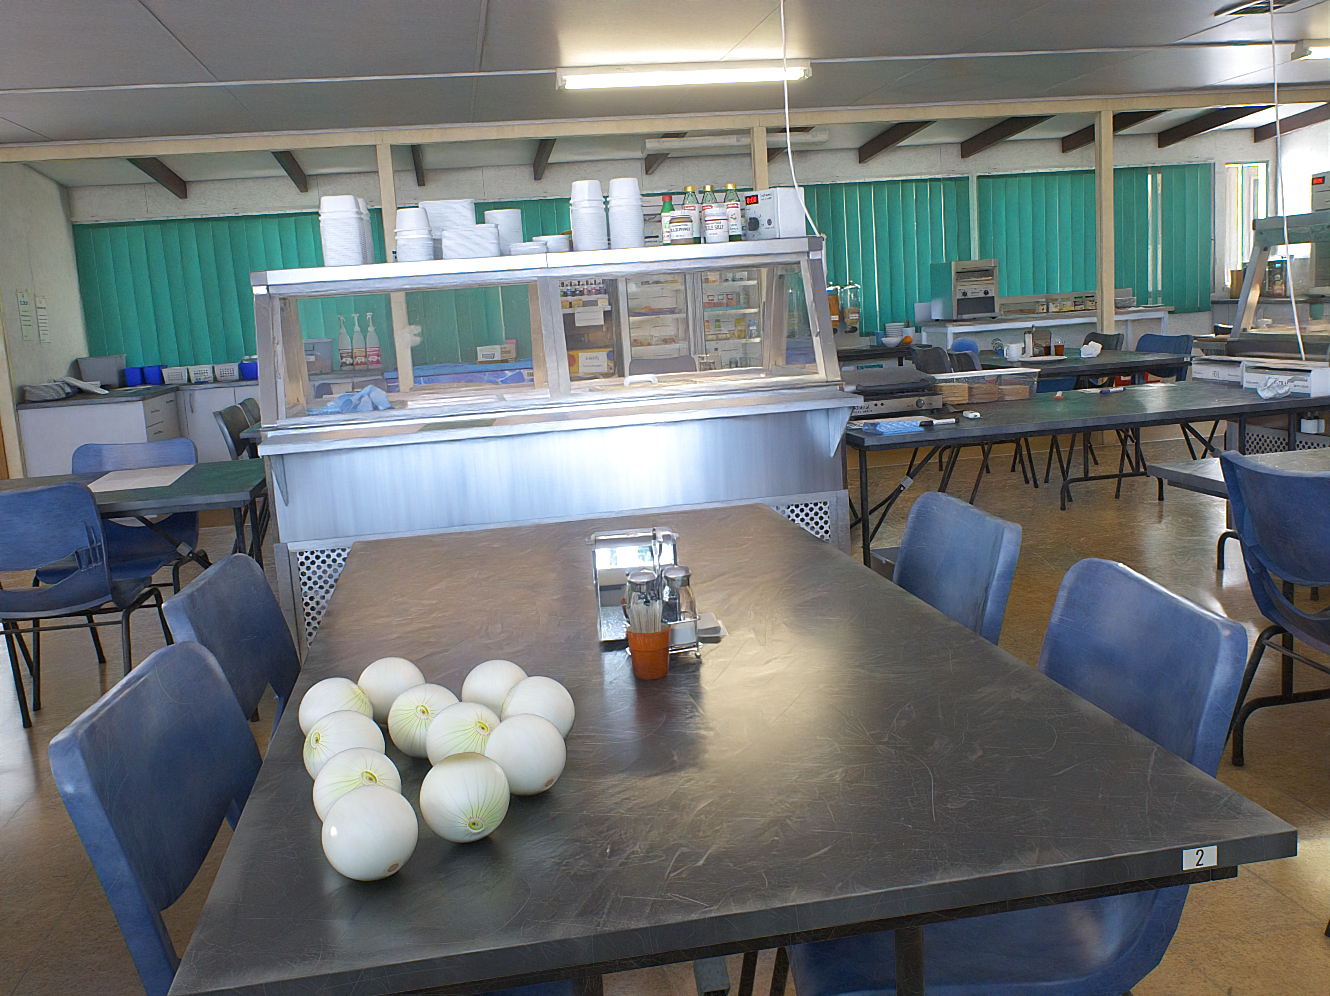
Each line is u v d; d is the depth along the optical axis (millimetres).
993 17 5457
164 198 8876
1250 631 4062
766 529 2468
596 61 5851
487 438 3735
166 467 4319
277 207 8915
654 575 1607
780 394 3848
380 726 1439
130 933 1183
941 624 1706
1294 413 4395
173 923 2561
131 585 3721
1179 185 10079
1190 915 2323
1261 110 8786
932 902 980
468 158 8861
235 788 1555
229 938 964
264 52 5173
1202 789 1116
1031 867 992
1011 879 989
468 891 1016
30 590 3762
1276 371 4245
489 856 1078
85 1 4199
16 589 3771
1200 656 1354
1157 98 8208
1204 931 2264
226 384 8390
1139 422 4019
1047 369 6108
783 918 960
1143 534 5632
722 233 3959
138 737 1377
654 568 1695
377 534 3722
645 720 1398
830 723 1349
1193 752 1287
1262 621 4164
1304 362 4347
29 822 3149
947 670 1504
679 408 3608
